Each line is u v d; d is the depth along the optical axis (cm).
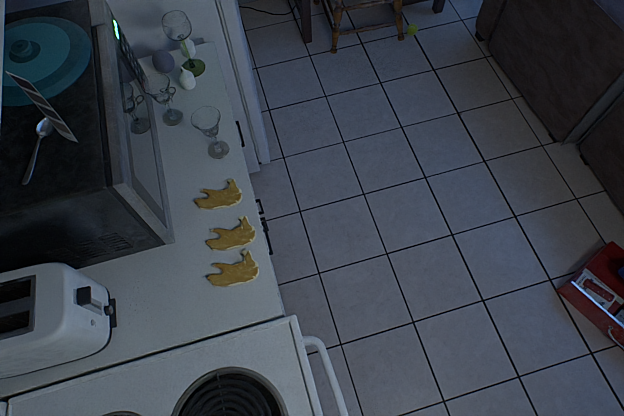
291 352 87.5
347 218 200.4
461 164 211.6
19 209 71.1
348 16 260.6
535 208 199.8
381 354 173.1
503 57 227.1
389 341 175.3
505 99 228.7
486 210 200.1
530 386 166.1
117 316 91.6
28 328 73.4
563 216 197.5
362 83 236.5
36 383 86.1
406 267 189.0
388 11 261.4
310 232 197.9
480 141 217.3
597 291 174.6
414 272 187.9
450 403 164.3
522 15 204.2
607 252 186.0
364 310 181.2
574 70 186.0
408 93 232.4
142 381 85.8
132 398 84.5
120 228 85.0
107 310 87.7
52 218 75.5
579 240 192.1
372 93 233.2
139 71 109.1
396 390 167.0
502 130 219.8
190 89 119.2
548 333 174.7
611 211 197.9
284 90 235.9
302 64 244.1
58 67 82.4
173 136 112.3
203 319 90.8
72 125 78.3
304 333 177.7
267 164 214.9
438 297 182.7
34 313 74.6
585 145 202.2
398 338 175.7
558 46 190.1
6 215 71.1
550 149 213.9
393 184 207.7
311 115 227.7
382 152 216.1
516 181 206.4
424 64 241.4
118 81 87.0
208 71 122.0
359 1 266.1
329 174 211.3
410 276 187.2
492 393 165.4
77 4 92.9
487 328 176.3
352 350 174.2
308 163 214.5
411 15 259.2
